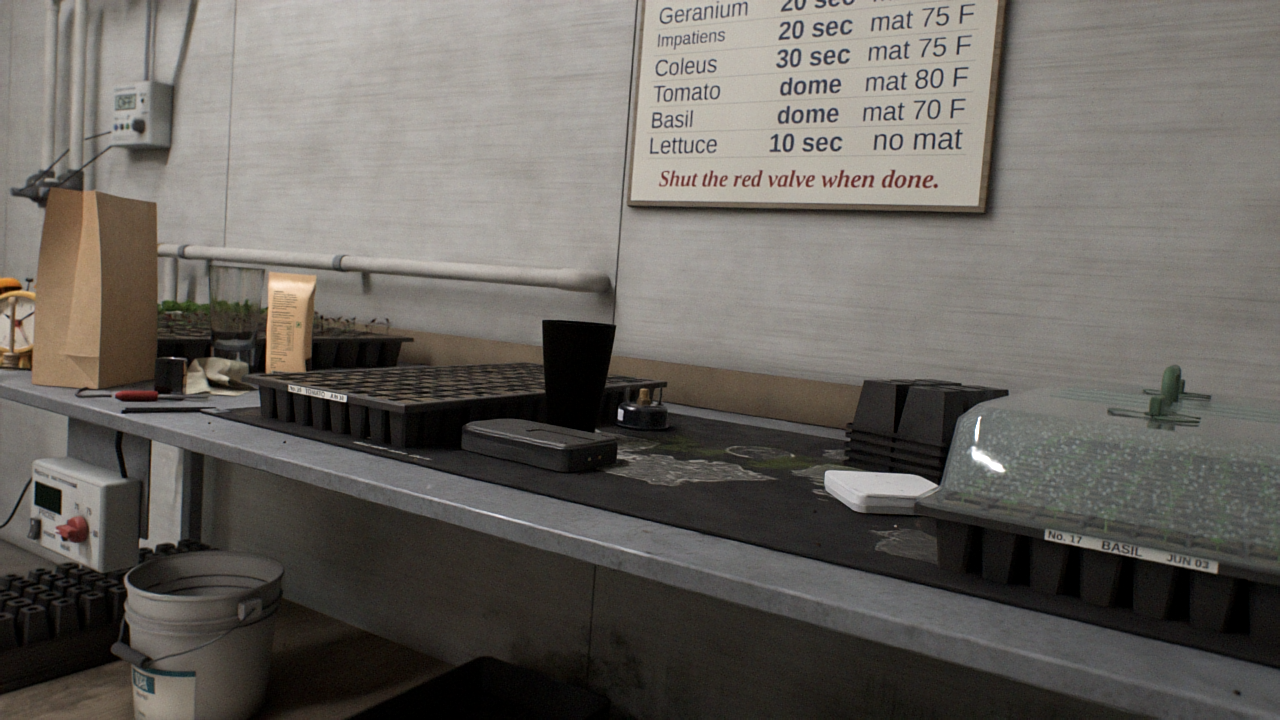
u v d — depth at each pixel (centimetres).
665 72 157.3
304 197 212.6
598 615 169.1
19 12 286.8
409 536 195.7
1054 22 125.6
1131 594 64.0
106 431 114.7
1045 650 53.0
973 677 133.0
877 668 140.7
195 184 236.4
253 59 222.3
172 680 146.7
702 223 155.9
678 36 155.8
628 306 164.3
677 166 156.4
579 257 170.0
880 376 139.7
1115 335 122.2
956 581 64.0
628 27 163.3
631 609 165.1
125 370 128.8
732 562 65.9
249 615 149.4
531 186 175.9
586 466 92.8
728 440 118.9
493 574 182.9
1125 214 121.3
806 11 143.3
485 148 182.0
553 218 173.1
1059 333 126.0
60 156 274.4
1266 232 113.0
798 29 144.1
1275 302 112.6
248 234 224.5
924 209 134.0
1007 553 64.0
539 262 175.1
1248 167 113.9
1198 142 116.7
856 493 82.6
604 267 167.0
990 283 130.8
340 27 204.9
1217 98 115.5
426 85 190.6
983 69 129.1
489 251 181.9
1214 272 116.0
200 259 224.7
